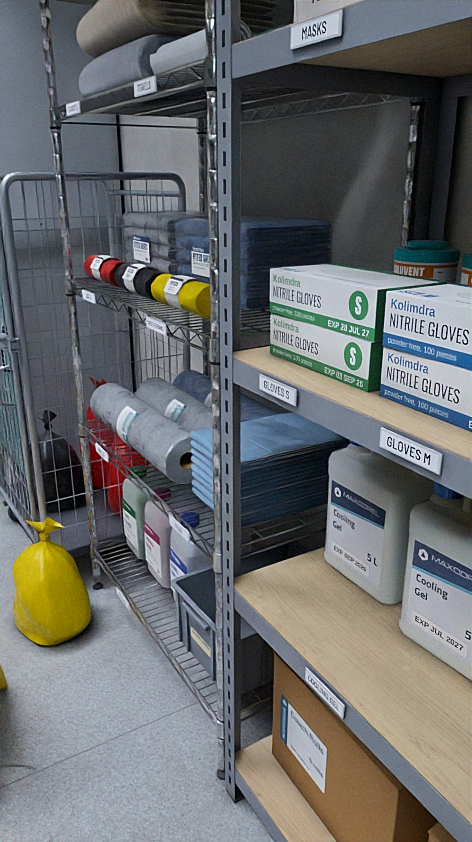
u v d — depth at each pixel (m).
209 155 0.983
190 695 1.661
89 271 1.699
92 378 2.455
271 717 1.591
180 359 2.298
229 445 1.090
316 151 1.464
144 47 1.251
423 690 0.947
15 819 1.340
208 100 0.957
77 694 1.666
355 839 1.120
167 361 2.400
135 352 2.665
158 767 1.457
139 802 1.375
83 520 2.246
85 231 2.428
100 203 2.425
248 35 1.030
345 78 1.017
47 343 2.484
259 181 1.679
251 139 1.675
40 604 1.768
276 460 1.309
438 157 1.157
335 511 1.200
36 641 1.836
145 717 1.593
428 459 0.691
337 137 1.397
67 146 2.306
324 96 1.370
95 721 1.582
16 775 1.439
